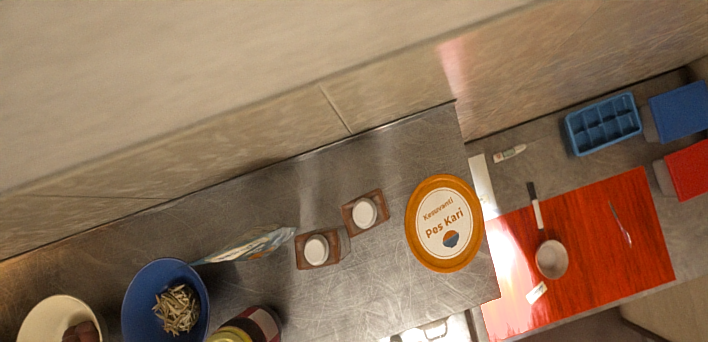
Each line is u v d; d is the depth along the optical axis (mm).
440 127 578
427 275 560
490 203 1201
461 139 575
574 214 1188
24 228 441
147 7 176
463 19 309
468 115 731
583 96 1095
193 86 264
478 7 297
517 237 1190
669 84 1210
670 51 822
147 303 544
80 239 589
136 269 580
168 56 219
